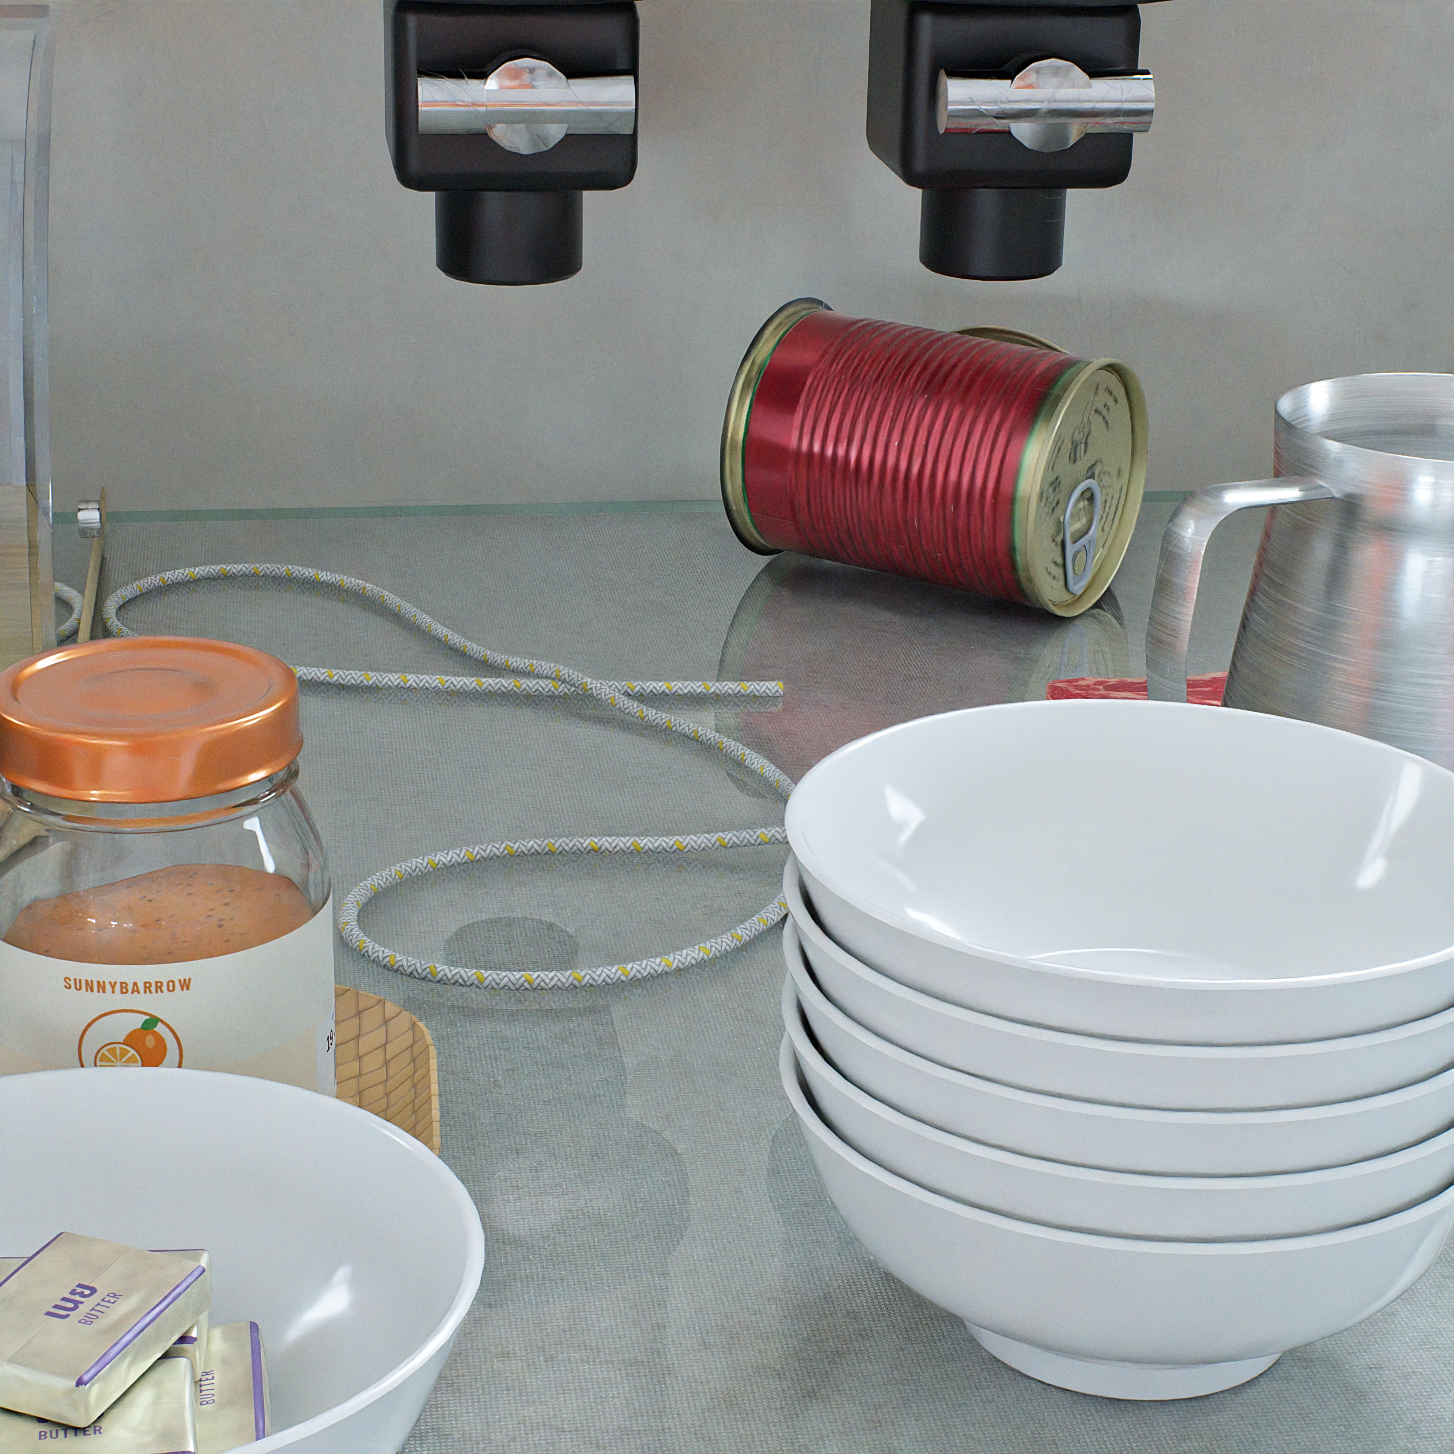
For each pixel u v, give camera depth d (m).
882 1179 0.553
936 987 0.537
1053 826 0.640
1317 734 0.631
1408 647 0.734
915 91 0.937
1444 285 1.176
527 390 1.139
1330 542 0.742
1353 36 1.137
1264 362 1.177
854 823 0.610
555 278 0.955
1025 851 0.636
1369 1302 0.557
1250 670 0.769
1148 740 0.642
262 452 1.133
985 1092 0.532
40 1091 0.583
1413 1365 0.608
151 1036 0.609
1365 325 1.177
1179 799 0.641
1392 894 0.611
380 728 0.929
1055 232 0.976
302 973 0.626
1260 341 1.173
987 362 1.008
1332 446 0.734
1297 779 0.632
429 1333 0.532
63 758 0.596
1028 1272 0.544
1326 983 0.517
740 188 1.124
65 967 0.605
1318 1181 0.531
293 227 1.106
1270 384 1.180
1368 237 1.165
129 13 1.072
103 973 0.604
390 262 1.115
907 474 1.003
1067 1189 0.533
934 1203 0.546
